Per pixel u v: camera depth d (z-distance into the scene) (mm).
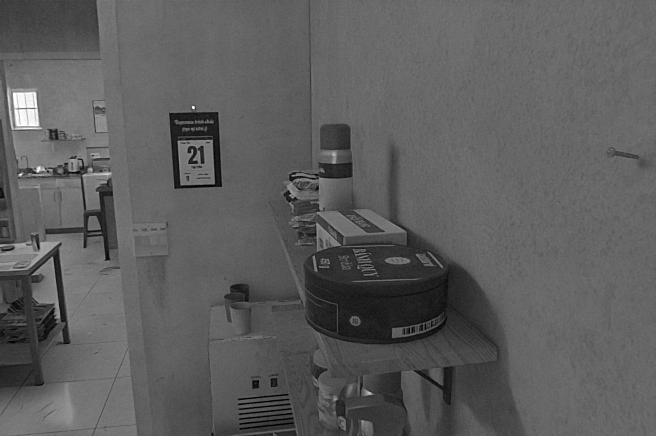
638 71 397
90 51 4841
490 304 654
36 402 3358
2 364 3497
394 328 647
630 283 416
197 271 2057
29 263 3479
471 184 691
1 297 5029
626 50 408
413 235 927
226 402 1785
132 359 2077
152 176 1960
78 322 4602
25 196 6955
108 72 1862
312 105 1982
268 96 1975
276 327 1474
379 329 646
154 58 1882
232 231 2050
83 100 7862
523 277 575
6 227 4952
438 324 682
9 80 7636
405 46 920
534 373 561
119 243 1983
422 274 669
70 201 7654
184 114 1932
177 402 2147
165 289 2050
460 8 696
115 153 1919
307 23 1948
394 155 1013
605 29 429
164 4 1853
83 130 7943
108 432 3049
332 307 661
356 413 701
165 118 1928
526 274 569
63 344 4179
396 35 965
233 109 1963
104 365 3839
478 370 696
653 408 397
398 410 704
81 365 3840
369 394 792
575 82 471
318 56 1801
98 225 7779
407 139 934
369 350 634
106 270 6035
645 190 396
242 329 1787
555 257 515
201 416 2177
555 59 499
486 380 674
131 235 1985
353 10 1279
